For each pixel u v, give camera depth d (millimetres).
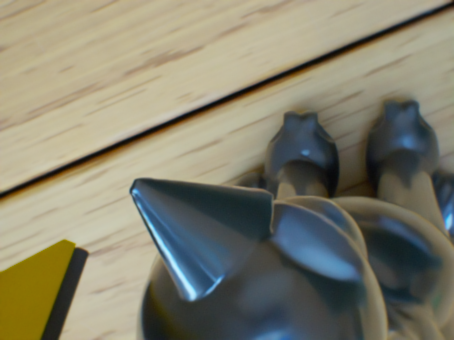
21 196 233
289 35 224
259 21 224
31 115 231
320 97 225
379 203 165
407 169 204
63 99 230
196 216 122
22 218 234
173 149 229
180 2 225
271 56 225
